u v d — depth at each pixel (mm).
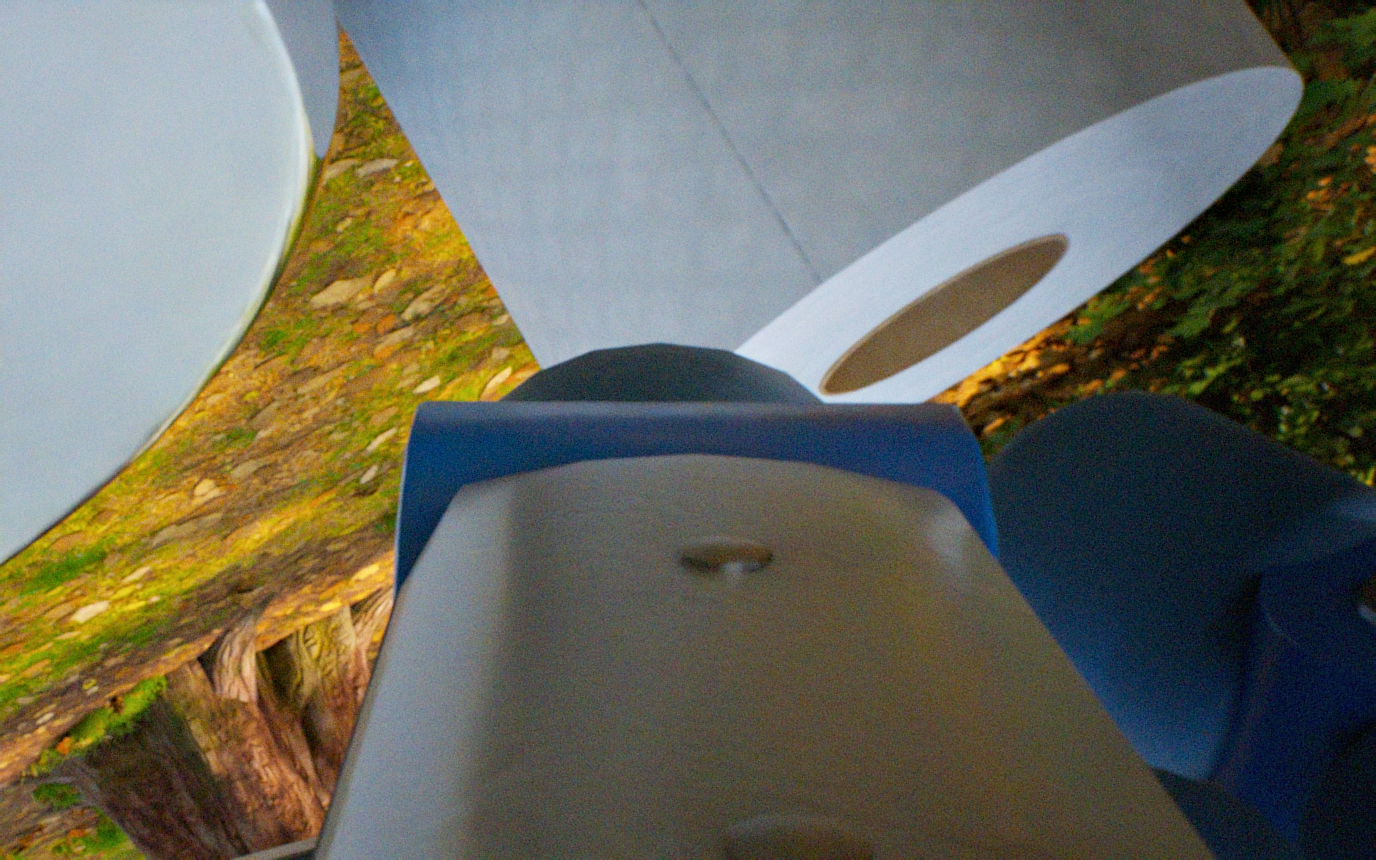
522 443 55
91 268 254
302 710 4593
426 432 56
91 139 223
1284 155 4060
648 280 263
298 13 221
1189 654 98
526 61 271
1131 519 102
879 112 241
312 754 4567
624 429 55
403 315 2952
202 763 4448
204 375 309
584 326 279
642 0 256
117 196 239
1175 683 99
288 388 3014
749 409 56
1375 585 93
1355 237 4749
